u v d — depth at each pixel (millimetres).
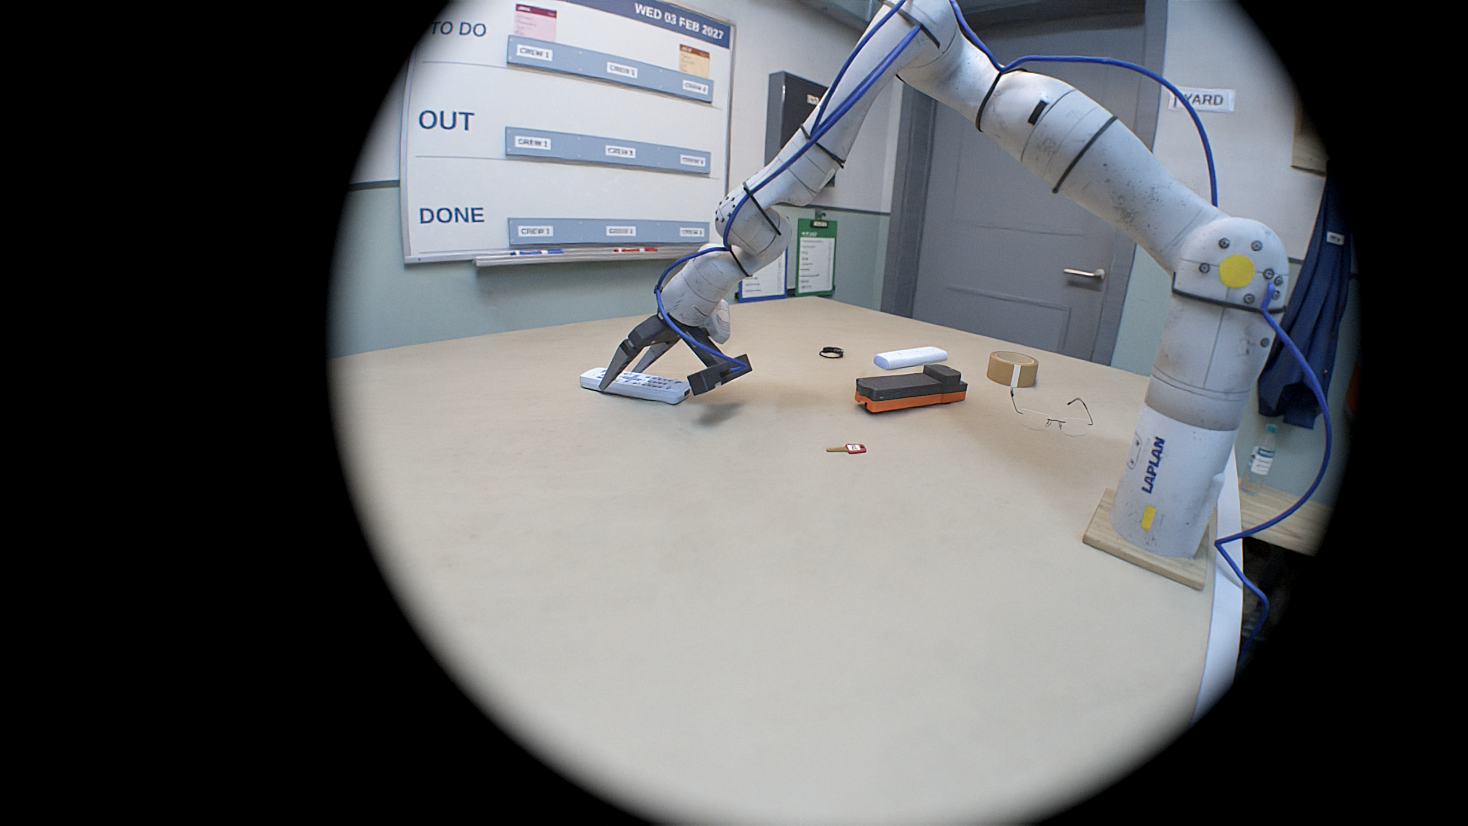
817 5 1540
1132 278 1494
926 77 525
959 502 512
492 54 918
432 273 955
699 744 238
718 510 463
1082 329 1776
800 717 263
